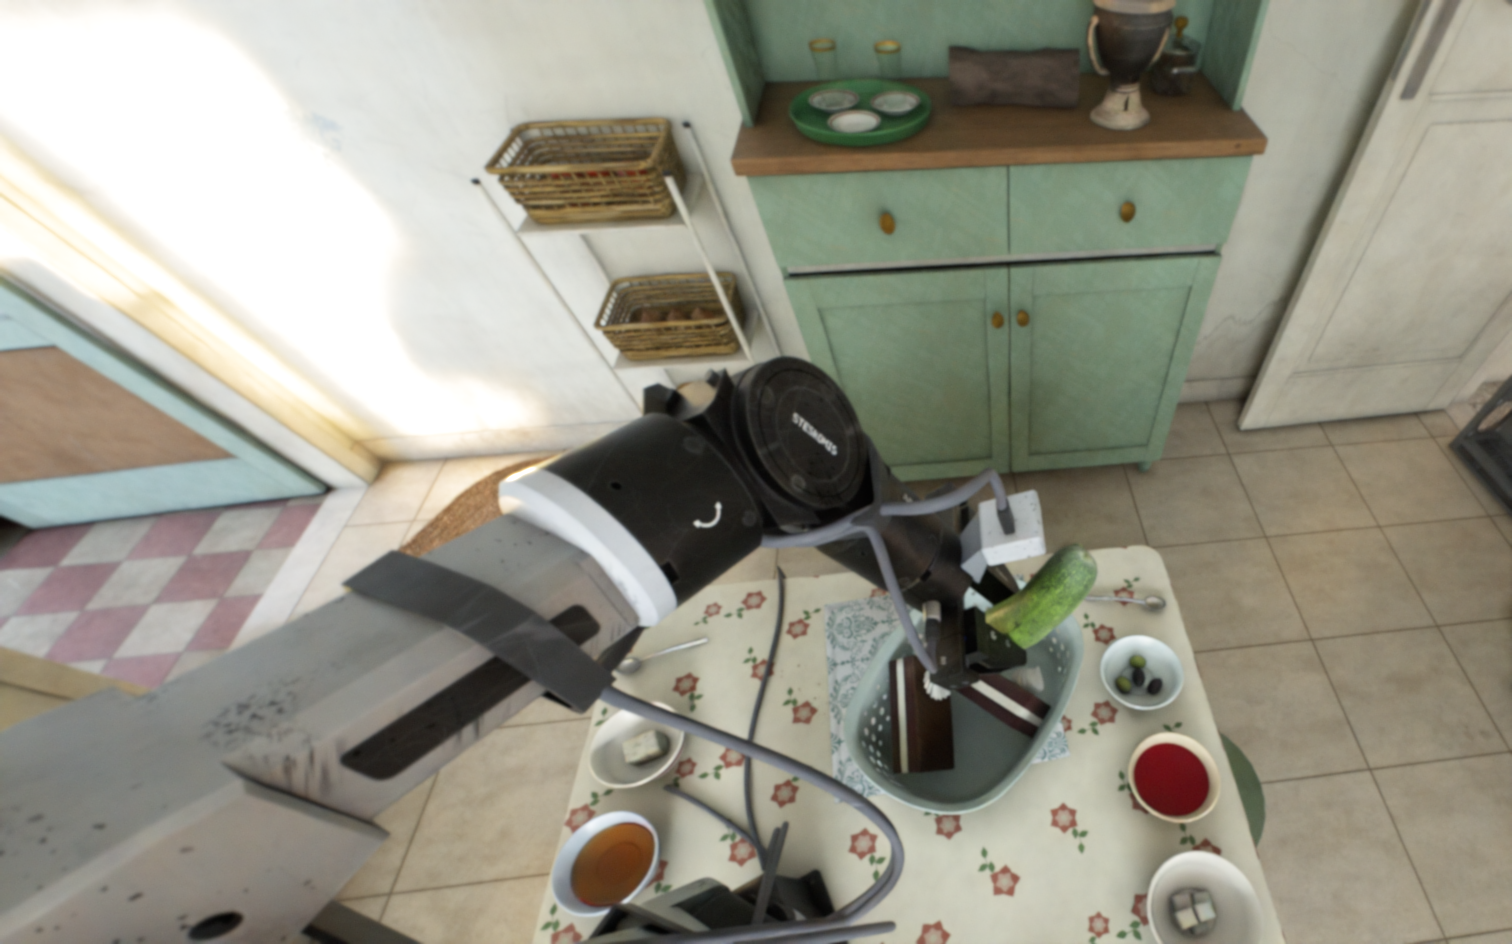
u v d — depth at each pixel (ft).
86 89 3.438
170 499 5.431
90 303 4.100
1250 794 2.755
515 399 5.547
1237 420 6.465
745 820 1.742
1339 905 3.936
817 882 1.643
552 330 5.019
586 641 0.541
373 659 0.415
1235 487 5.934
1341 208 4.403
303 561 5.301
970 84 3.503
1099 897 1.645
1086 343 4.524
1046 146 3.310
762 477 0.653
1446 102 3.912
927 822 1.746
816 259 3.714
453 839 4.083
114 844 0.316
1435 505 5.842
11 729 0.350
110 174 3.781
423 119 3.737
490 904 3.874
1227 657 4.914
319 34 3.363
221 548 5.372
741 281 4.859
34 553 5.314
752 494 0.654
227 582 5.177
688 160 4.097
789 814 1.753
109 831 0.320
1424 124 4.007
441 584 0.454
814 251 3.670
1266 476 6.021
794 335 5.335
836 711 1.922
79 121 3.551
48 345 4.228
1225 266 5.273
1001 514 0.868
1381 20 3.902
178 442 5.015
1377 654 4.947
